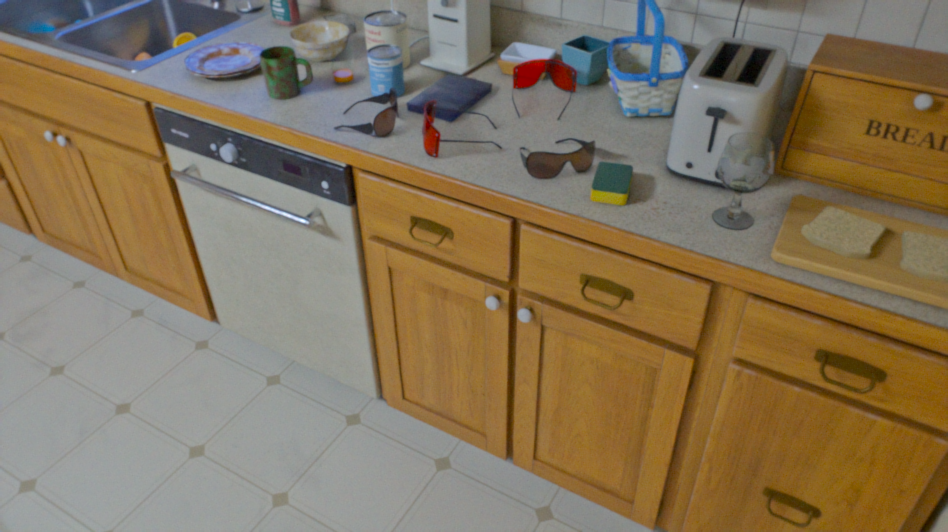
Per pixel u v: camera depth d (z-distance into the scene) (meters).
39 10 2.347
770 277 1.175
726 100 1.282
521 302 1.530
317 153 1.573
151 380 2.257
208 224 1.999
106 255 2.427
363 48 1.927
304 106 1.668
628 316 1.400
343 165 1.590
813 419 1.308
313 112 1.644
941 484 1.269
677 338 1.367
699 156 1.357
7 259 2.743
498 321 1.600
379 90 1.680
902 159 1.302
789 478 1.413
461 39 1.757
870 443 1.273
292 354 2.151
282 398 2.195
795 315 1.212
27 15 2.320
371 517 1.879
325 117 1.625
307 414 2.146
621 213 1.320
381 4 2.043
